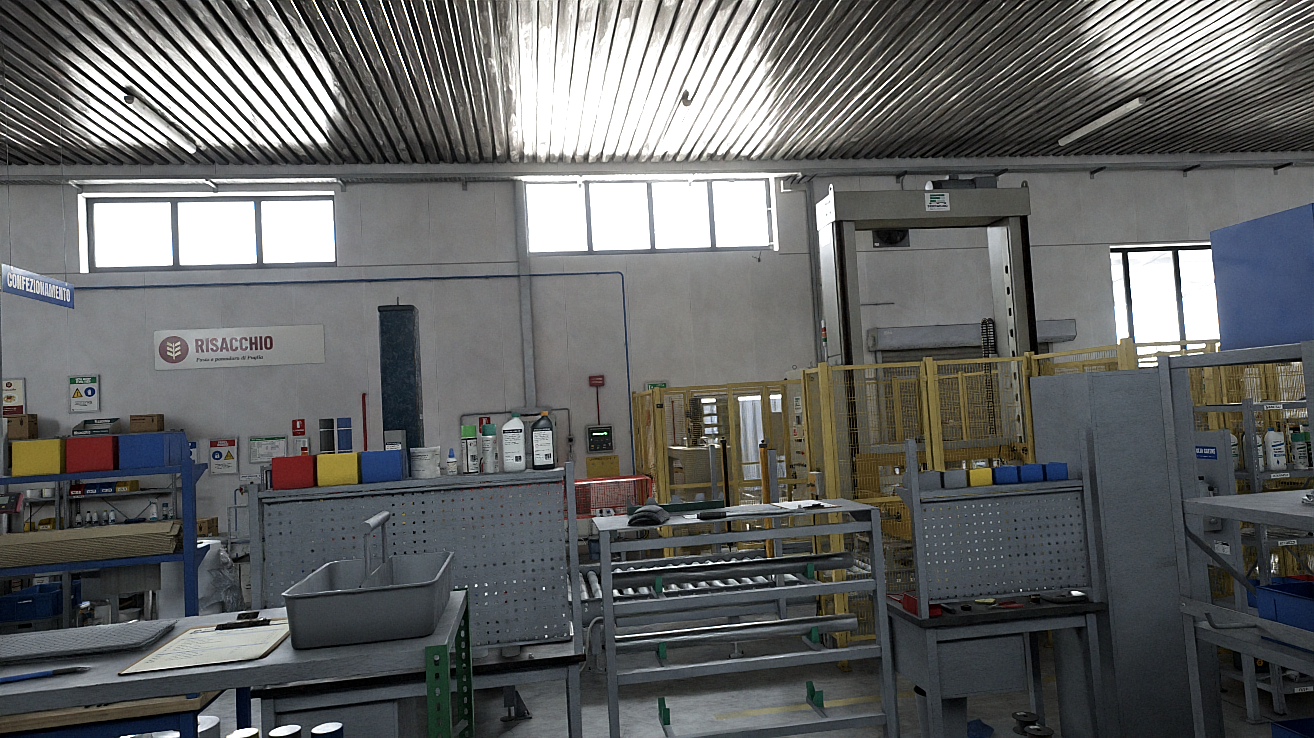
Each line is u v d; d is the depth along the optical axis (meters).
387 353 5.167
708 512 3.537
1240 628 2.023
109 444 3.073
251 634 1.616
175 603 3.342
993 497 3.692
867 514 3.630
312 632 1.481
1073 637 3.978
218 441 10.597
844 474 7.937
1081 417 3.831
